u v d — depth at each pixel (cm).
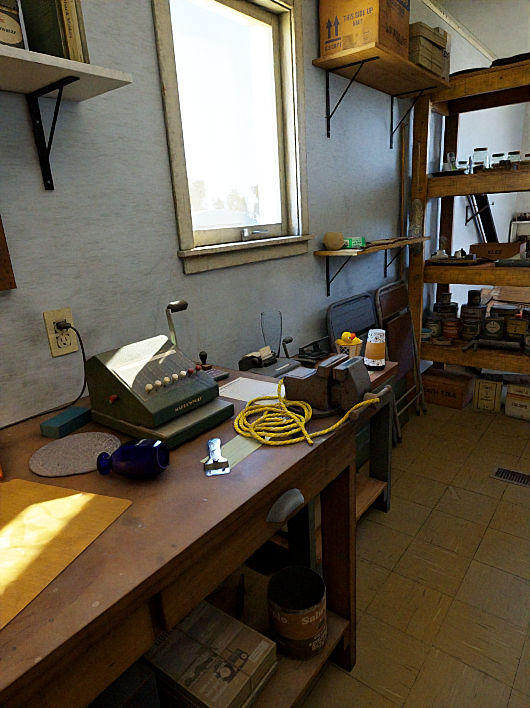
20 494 80.5
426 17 265.7
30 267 110.1
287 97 180.7
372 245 212.3
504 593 159.1
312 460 90.9
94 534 68.9
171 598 67.7
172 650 113.6
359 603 158.9
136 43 123.6
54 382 119.0
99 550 65.7
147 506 75.3
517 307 302.7
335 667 137.0
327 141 202.8
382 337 175.1
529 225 519.6
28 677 48.6
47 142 109.1
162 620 67.7
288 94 180.1
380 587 165.1
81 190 117.4
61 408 117.4
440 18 281.8
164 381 98.1
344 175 218.2
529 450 249.2
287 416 103.2
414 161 272.1
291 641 116.9
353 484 117.5
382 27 172.6
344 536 121.4
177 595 68.6
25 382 113.0
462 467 237.2
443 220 324.1
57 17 88.7
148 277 137.6
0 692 46.4
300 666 116.8
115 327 131.0
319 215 206.1
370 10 170.0
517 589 160.4
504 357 274.8
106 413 103.7
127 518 72.5
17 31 90.5
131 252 131.7
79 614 55.0
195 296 153.7
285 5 167.3
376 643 143.8
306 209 194.7
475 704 124.3
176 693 106.8
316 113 193.3
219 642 114.9
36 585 59.6
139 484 81.8
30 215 108.4
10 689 47.2
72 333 120.5
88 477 85.1
